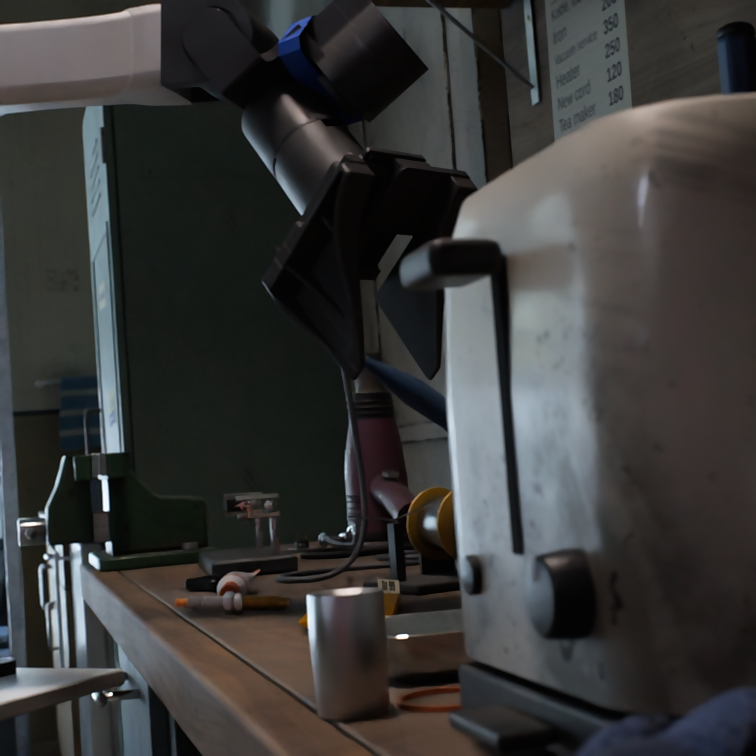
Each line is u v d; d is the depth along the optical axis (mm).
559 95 1654
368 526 1599
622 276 342
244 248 2657
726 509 328
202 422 2606
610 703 347
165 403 2591
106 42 904
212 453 2606
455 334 448
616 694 344
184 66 880
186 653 737
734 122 343
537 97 1711
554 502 373
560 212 364
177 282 2616
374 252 887
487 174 1856
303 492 2647
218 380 2621
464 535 447
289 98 870
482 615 434
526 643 399
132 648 992
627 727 265
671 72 1387
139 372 2582
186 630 845
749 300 333
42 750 4729
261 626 836
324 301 805
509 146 1868
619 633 342
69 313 4880
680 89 1371
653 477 335
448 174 836
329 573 1117
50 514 1463
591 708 363
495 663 425
